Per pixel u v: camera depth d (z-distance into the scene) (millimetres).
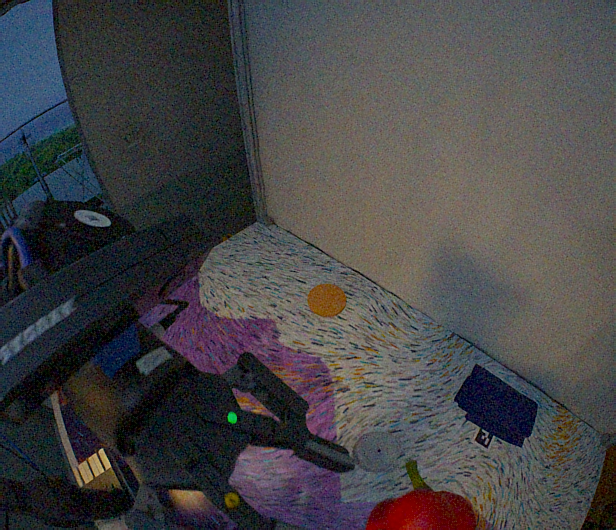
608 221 164
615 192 137
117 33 440
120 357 91
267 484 329
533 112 195
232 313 604
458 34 204
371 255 616
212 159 1049
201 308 616
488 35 172
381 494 302
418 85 303
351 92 394
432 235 448
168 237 103
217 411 113
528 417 313
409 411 413
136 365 97
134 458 79
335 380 475
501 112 235
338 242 675
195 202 1100
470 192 346
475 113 265
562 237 245
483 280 405
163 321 159
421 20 223
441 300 515
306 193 662
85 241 87
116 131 664
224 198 1218
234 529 76
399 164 420
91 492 197
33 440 527
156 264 91
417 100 321
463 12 172
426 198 420
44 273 62
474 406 373
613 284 180
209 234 1259
